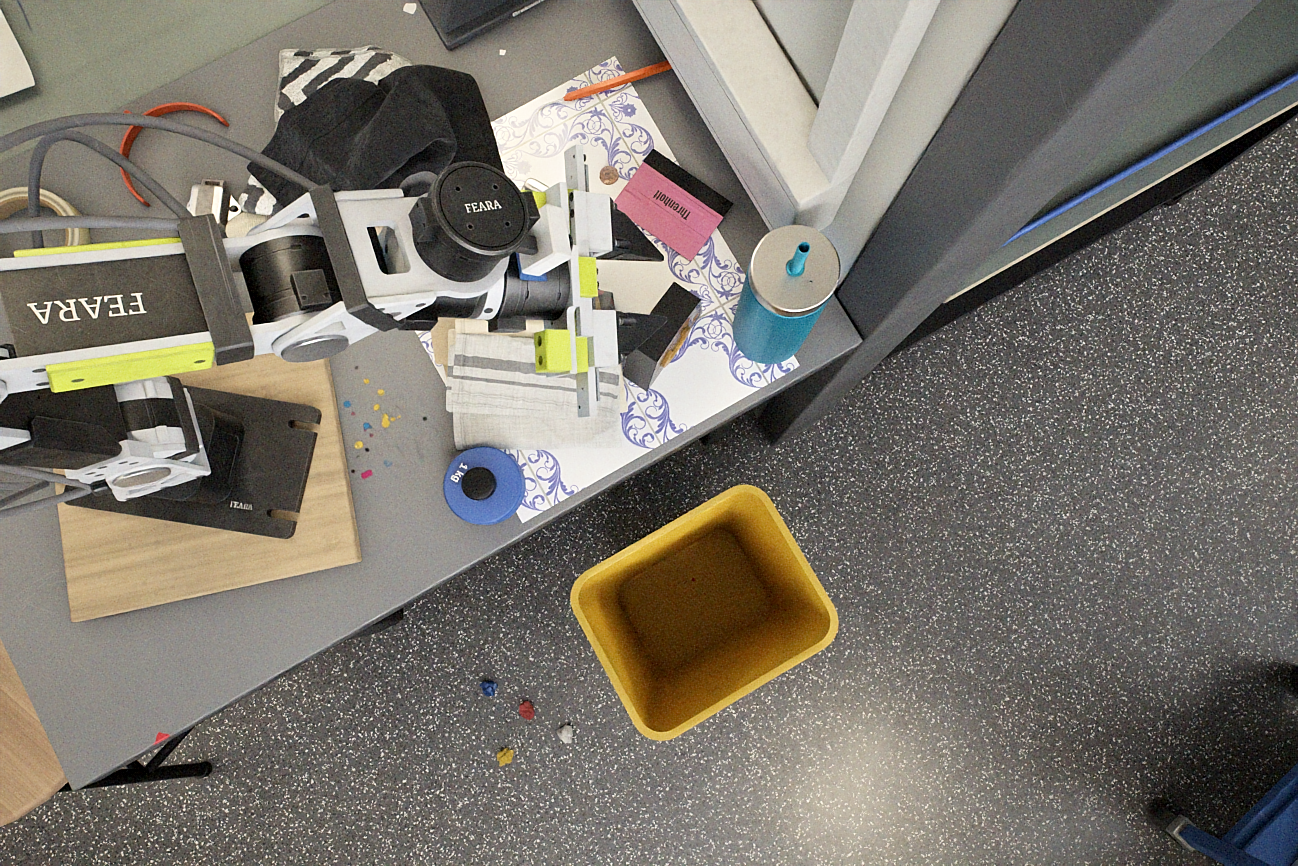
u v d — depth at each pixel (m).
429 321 0.677
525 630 1.843
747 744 1.813
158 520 0.960
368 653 1.837
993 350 1.920
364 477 0.982
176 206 0.617
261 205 0.990
